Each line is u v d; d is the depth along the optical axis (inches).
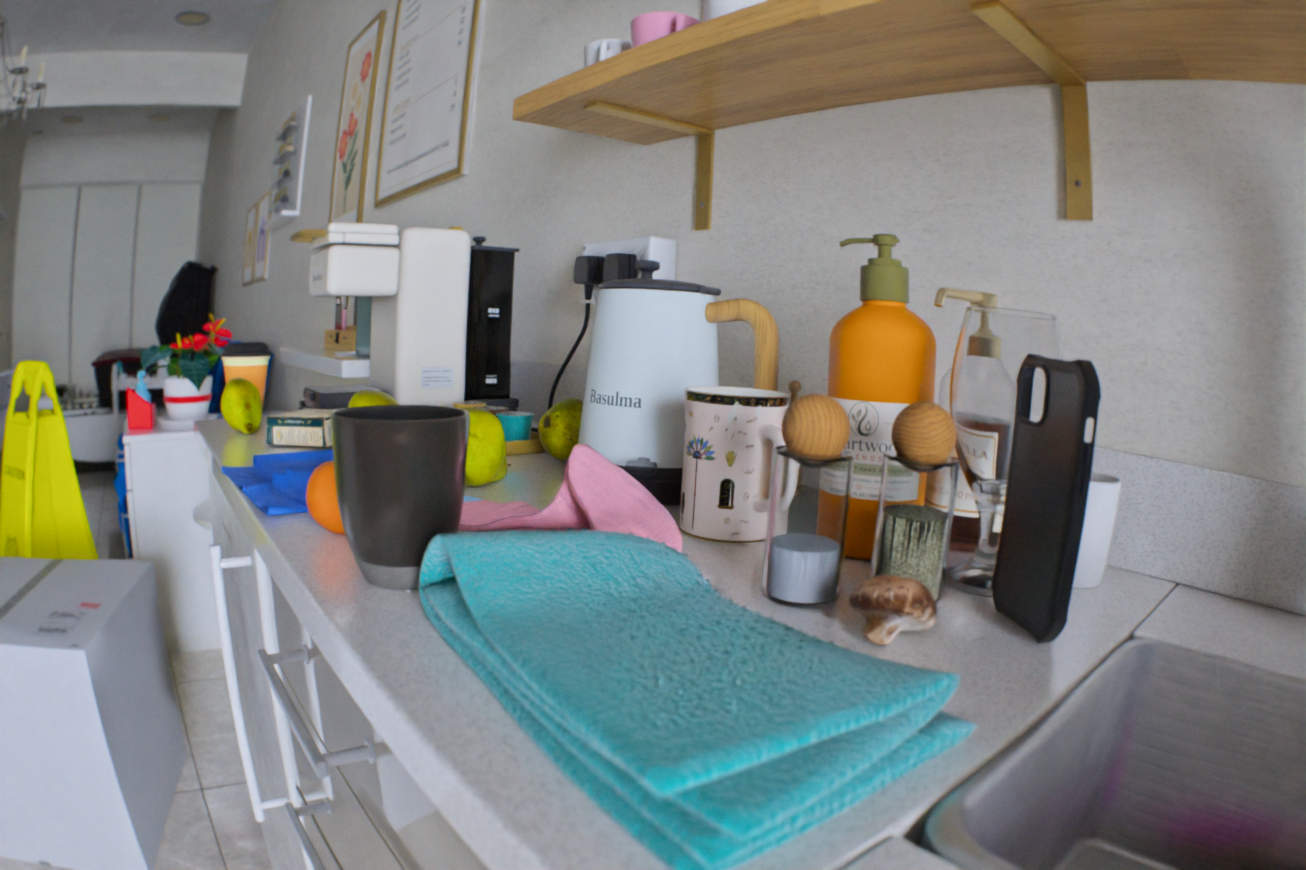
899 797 9.49
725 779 8.99
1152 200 18.54
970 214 24.02
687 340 26.51
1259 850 11.22
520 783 9.73
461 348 42.95
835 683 11.23
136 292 241.23
